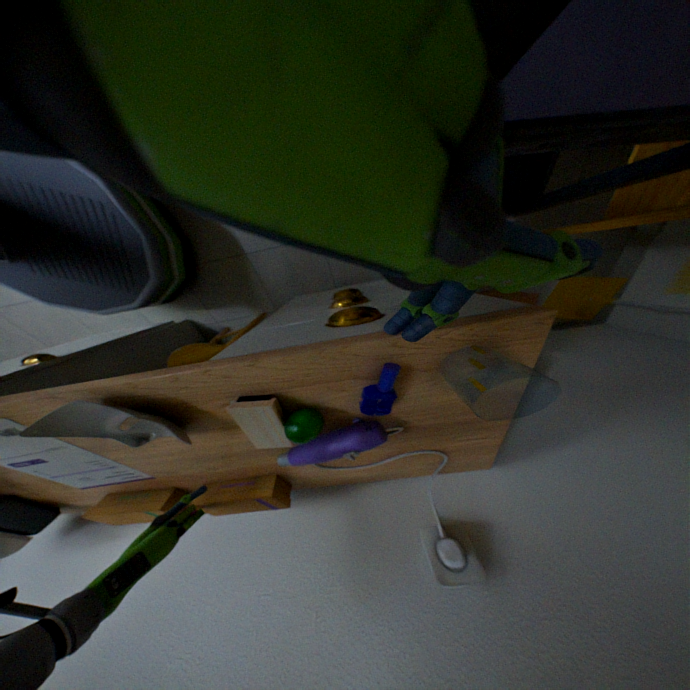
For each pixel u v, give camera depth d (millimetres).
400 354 242
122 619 364
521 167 553
